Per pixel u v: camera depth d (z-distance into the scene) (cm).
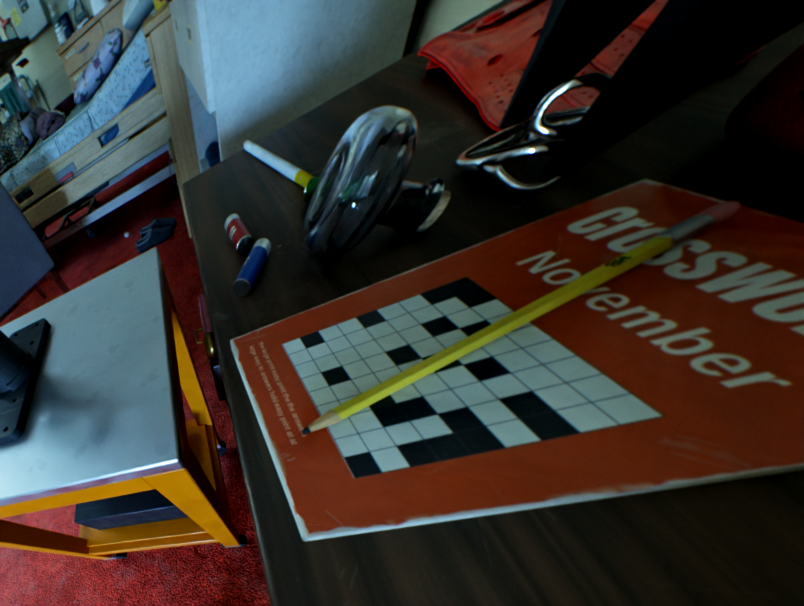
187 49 62.9
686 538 7.4
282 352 14.8
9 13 224.7
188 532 53.8
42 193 162.0
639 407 8.4
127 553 80.0
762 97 10.0
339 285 16.5
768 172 10.5
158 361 22.8
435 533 9.6
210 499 28.4
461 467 9.4
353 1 41.5
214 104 50.2
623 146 13.3
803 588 6.5
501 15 20.1
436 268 13.4
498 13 20.2
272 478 12.7
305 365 13.8
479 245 13.0
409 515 9.4
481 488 9.0
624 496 8.2
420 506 9.4
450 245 14.7
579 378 9.3
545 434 8.9
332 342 13.8
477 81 19.1
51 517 98.6
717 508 7.5
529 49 17.6
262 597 61.6
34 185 158.7
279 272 19.2
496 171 14.2
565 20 12.4
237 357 16.0
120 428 20.9
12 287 132.9
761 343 8.0
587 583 7.8
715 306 8.7
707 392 7.9
